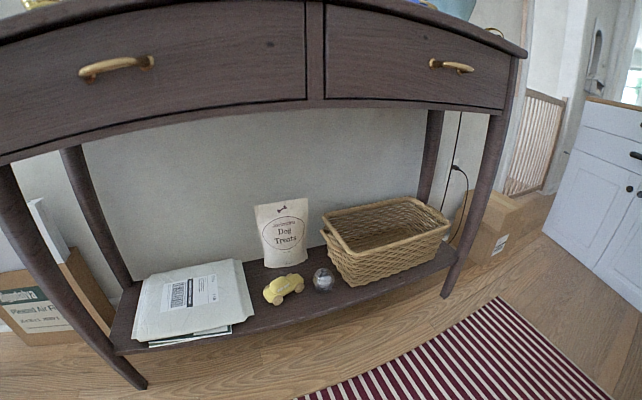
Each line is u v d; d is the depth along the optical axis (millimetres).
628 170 562
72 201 480
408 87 351
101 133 235
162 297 516
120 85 219
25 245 233
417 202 755
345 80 314
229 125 566
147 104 242
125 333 441
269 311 541
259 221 609
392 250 576
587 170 767
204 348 614
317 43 283
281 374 559
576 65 1024
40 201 389
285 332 682
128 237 584
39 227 388
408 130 754
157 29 209
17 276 389
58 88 187
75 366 468
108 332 567
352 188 775
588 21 892
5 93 157
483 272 855
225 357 595
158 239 621
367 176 776
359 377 541
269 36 257
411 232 796
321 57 293
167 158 543
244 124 578
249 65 266
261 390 515
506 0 644
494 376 475
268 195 686
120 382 468
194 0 212
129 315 488
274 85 287
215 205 642
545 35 1208
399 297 790
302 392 514
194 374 536
